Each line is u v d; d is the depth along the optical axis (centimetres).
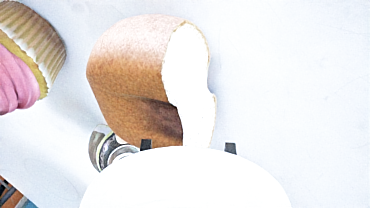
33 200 62.4
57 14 32.9
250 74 28.5
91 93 37.9
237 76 29.1
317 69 25.9
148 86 25.4
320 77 26.2
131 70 25.2
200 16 27.1
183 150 18.9
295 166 32.5
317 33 24.3
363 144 28.2
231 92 30.3
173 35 24.7
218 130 33.7
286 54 26.1
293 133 30.3
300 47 25.4
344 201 32.7
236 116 31.7
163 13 28.2
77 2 31.1
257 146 32.9
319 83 26.5
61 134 45.3
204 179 17.4
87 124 41.6
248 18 25.6
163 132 28.3
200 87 28.5
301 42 25.1
